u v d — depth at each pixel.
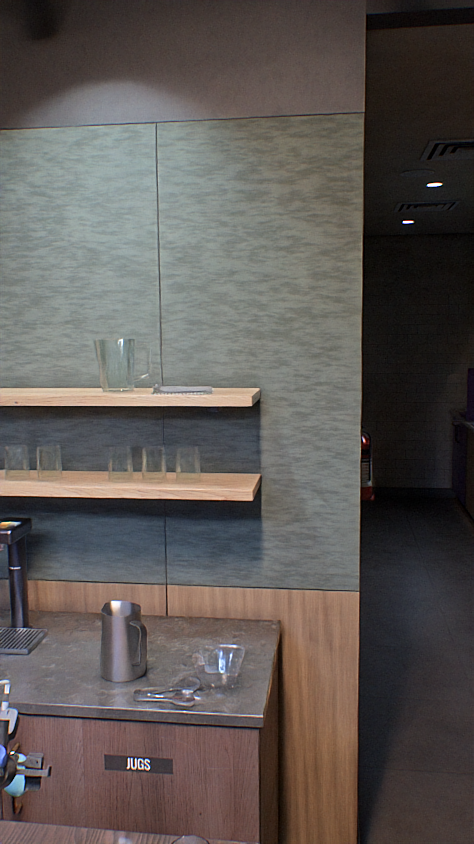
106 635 1.942
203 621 2.332
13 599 2.251
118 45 2.190
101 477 2.258
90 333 2.307
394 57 2.545
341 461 2.253
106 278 2.279
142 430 2.323
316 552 2.298
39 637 2.214
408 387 7.792
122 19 2.179
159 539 2.359
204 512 2.329
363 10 2.090
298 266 2.199
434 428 7.809
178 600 2.376
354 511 2.267
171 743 1.808
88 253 2.277
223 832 1.819
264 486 2.294
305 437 2.259
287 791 2.407
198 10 2.148
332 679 2.341
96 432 2.343
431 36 2.363
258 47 2.139
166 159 2.212
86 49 2.203
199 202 2.214
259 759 1.799
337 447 2.250
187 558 2.355
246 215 2.201
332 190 2.160
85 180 2.251
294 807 2.411
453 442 7.737
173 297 2.259
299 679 2.355
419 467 7.879
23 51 2.228
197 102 2.180
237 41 2.144
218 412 2.284
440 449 7.827
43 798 1.872
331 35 2.109
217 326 2.253
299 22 2.116
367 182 4.783
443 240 7.568
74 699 1.852
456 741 3.282
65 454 2.366
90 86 2.215
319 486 2.272
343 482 2.260
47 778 1.864
